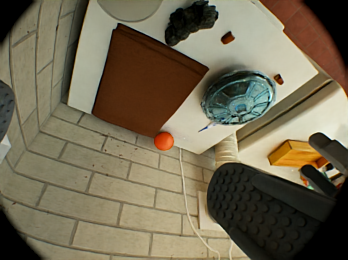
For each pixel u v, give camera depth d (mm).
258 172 59
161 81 446
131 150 623
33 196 382
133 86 464
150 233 483
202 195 656
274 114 642
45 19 253
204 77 451
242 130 767
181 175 676
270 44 365
